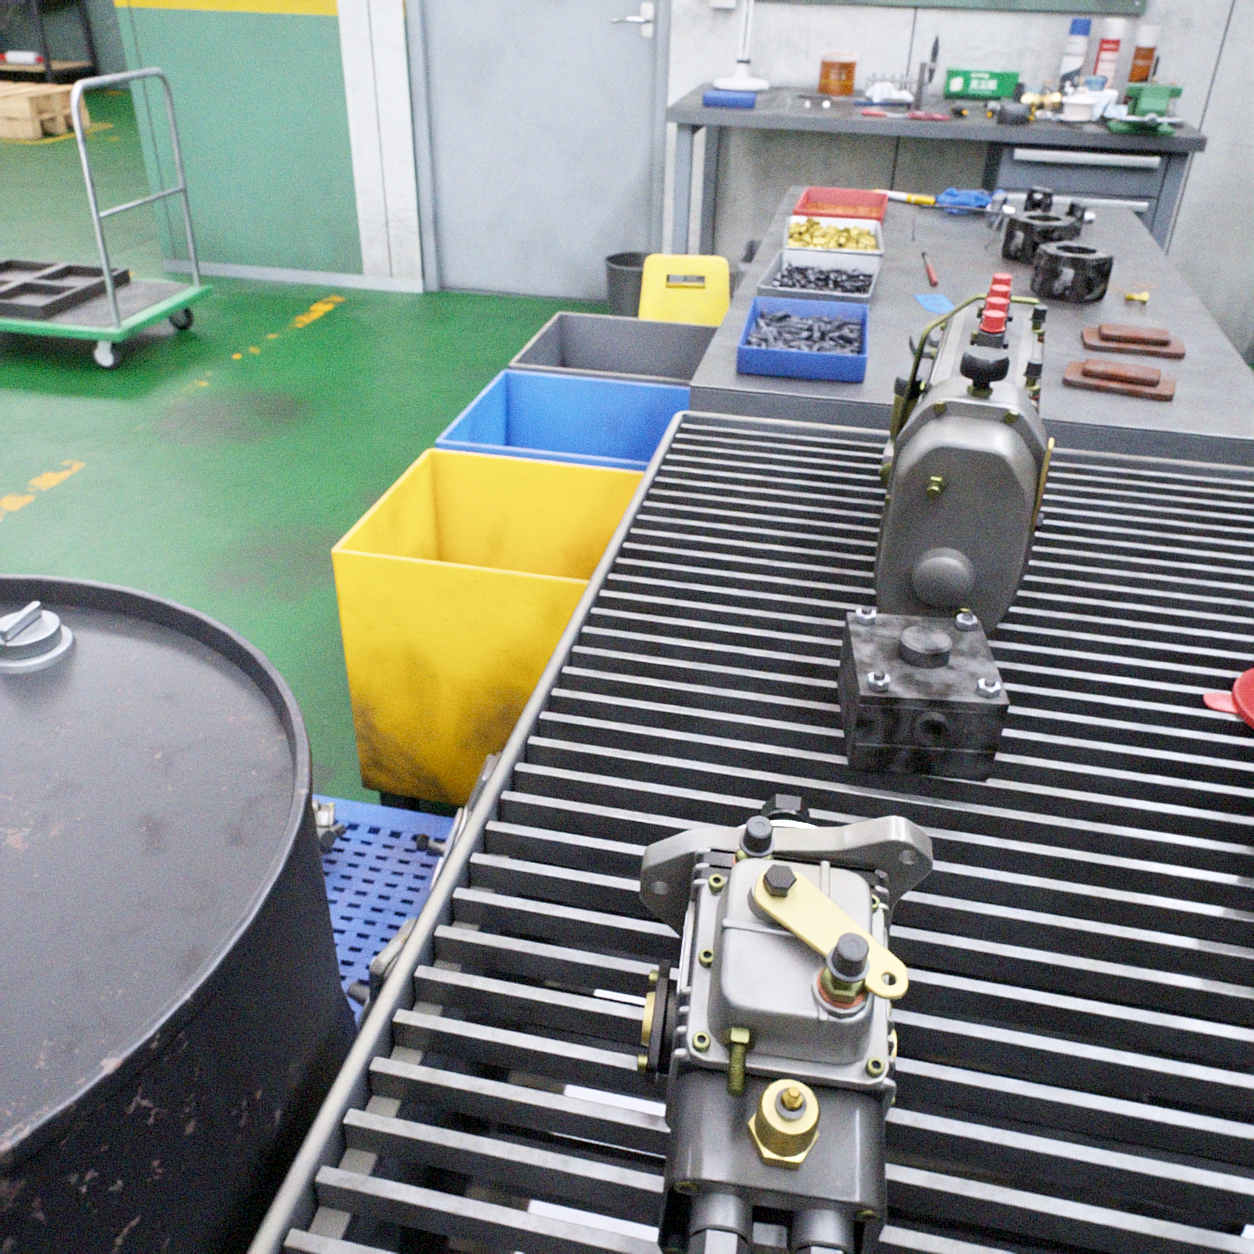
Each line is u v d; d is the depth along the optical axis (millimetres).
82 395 3641
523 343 4185
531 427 2398
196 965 576
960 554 870
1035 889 677
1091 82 3588
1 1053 529
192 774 703
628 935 643
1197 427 1311
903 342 1556
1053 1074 585
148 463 3206
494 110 4360
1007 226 1950
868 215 2074
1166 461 1223
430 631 1705
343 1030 790
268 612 2538
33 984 564
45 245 5242
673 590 974
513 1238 497
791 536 1056
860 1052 445
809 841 530
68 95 7940
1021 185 3398
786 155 4145
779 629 936
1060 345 1560
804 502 1133
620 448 2379
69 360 3920
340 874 1670
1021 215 1950
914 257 1960
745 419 1301
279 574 2685
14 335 4135
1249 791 754
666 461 1208
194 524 2894
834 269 1819
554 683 849
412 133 4407
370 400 3660
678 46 4037
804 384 1405
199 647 824
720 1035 449
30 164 6876
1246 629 944
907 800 739
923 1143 543
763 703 832
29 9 9665
